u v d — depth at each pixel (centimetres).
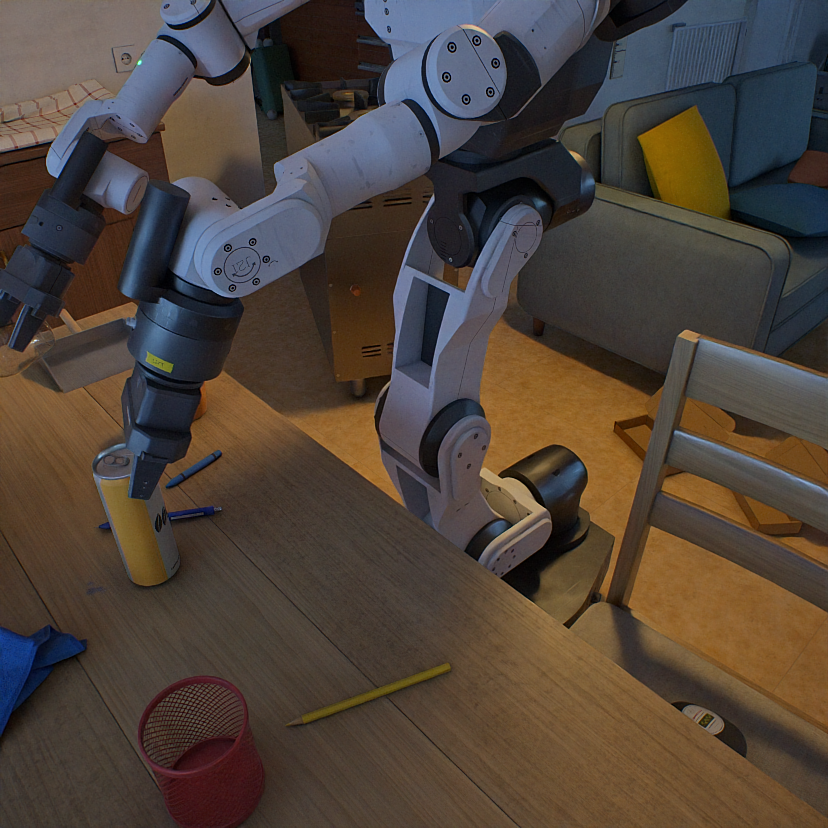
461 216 102.5
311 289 257.3
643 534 105.3
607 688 66.1
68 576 77.6
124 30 242.2
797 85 295.7
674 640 108.4
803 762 88.5
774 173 308.0
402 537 82.6
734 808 56.6
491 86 63.1
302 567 78.8
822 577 89.9
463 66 61.6
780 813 56.1
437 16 83.3
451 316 106.2
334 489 89.4
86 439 98.1
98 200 94.4
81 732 62.5
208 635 71.3
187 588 76.4
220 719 63.7
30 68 227.5
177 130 270.6
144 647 70.1
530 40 66.0
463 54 61.4
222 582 77.1
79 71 238.1
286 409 234.7
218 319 61.6
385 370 230.9
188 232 58.7
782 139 300.9
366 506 86.9
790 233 232.8
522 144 96.6
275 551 80.8
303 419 230.0
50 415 102.8
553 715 64.0
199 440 97.8
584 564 156.0
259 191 306.4
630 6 74.7
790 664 153.4
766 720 93.5
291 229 59.2
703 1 474.9
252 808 56.6
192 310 60.2
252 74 566.1
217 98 276.0
